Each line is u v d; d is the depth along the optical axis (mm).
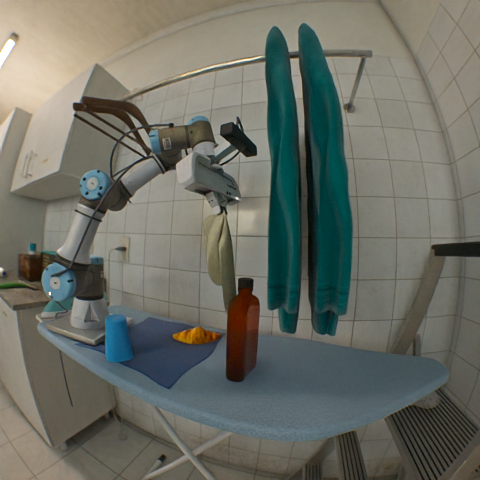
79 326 436
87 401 703
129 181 515
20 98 1343
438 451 164
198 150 448
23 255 875
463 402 311
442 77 459
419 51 534
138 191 937
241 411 256
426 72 545
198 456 686
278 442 617
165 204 879
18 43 737
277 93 246
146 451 660
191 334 504
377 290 603
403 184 606
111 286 937
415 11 429
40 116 914
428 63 509
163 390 292
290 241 226
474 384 299
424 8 370
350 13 708
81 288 402
